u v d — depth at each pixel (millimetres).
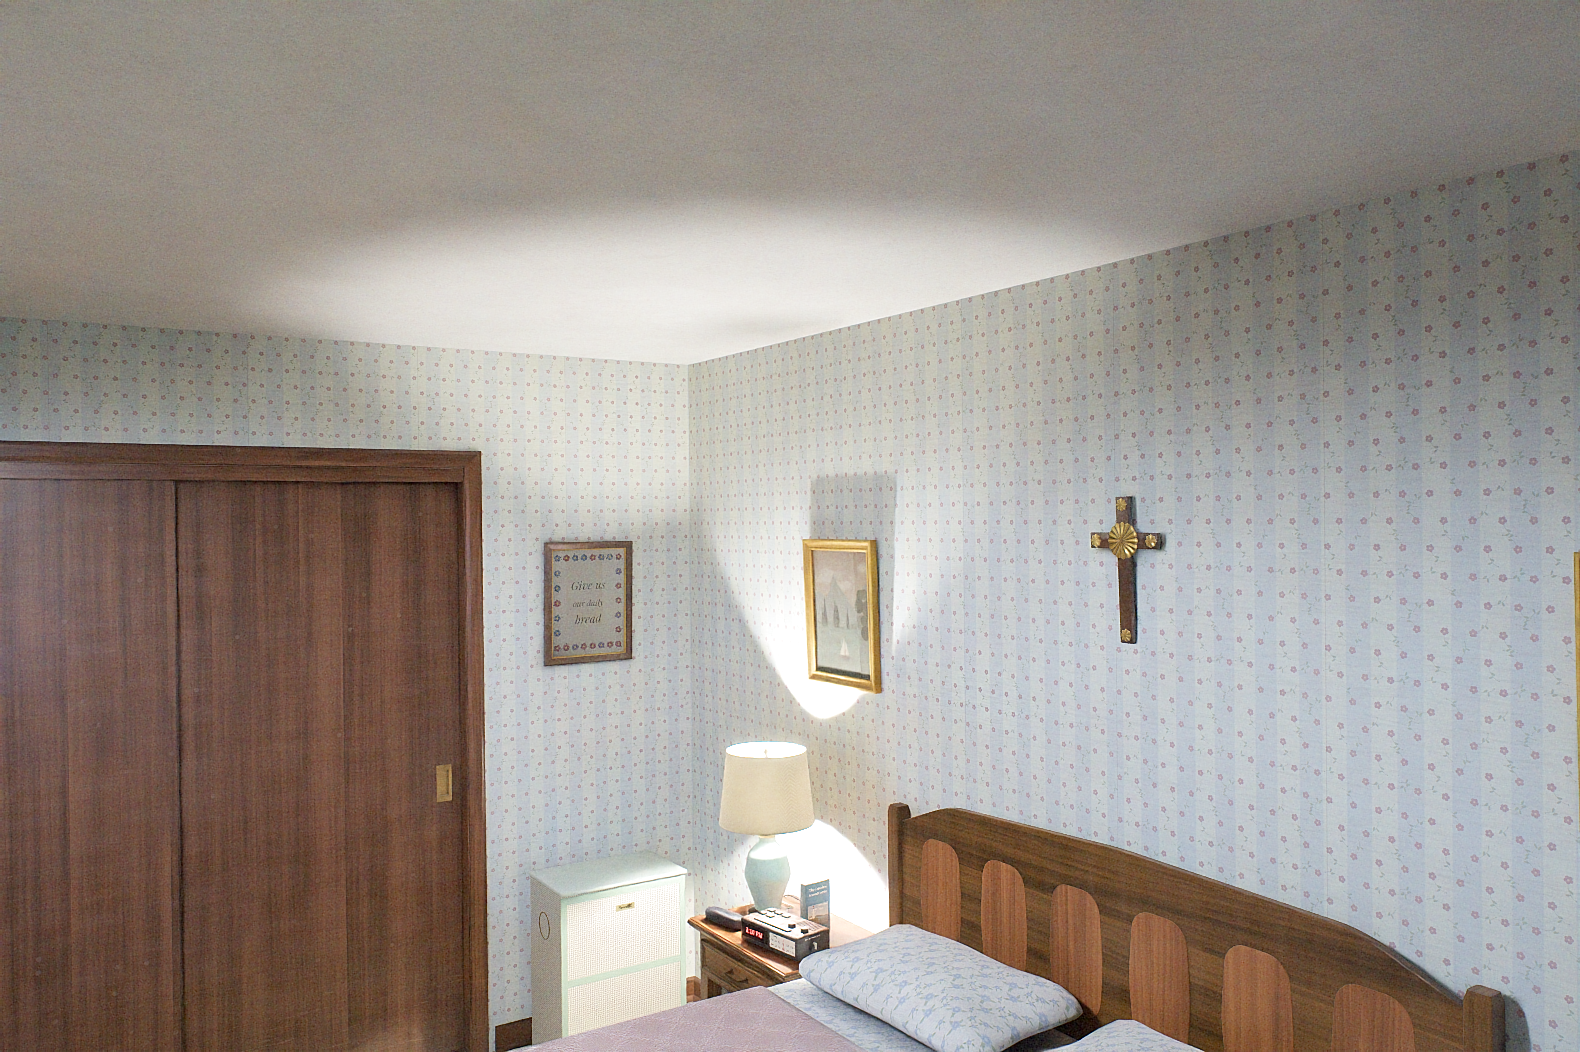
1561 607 1954
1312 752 2335
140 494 3501
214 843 3647
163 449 3507
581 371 4255
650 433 4407
